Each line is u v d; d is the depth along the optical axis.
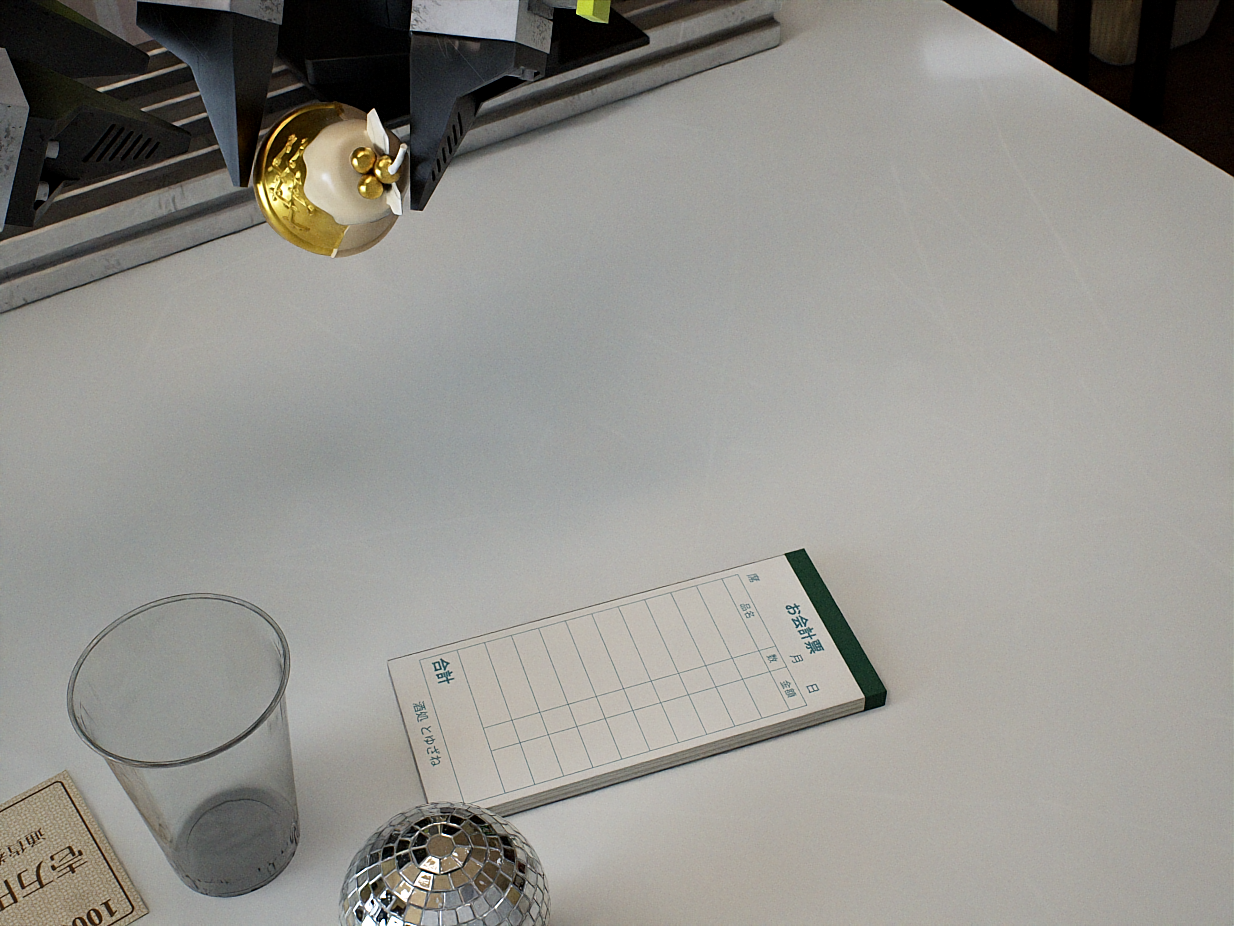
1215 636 0.638
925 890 0.558
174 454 0.731
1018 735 0.605
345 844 0.577
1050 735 0.605
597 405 0.749
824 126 0.922
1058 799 0.584
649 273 0.823
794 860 0.568
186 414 0.751
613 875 0.565
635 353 0.776
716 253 0.834
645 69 0.944
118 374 0.774
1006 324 0.786
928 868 0.564
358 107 0.861
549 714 0.606
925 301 0.801
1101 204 0.859
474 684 0.618
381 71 0.878
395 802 0.590
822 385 0.756
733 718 0.603
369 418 0.746
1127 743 0.601
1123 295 0.801
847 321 0.790
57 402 0.759
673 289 0.813
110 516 0.702
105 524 0.699
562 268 0.828
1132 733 0.605
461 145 0.903
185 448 0.734
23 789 0.598
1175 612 0.648
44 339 0.795
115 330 0.799
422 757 0.593
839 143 0.909
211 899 0.562
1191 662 0.629
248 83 0.564
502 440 0.733
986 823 0.577
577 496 0.705
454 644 0.633
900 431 0.731
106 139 0.479
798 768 0.597
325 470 0.721
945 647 0.637
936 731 0.608
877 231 0.845
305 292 0.818
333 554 0.683
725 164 0.896
